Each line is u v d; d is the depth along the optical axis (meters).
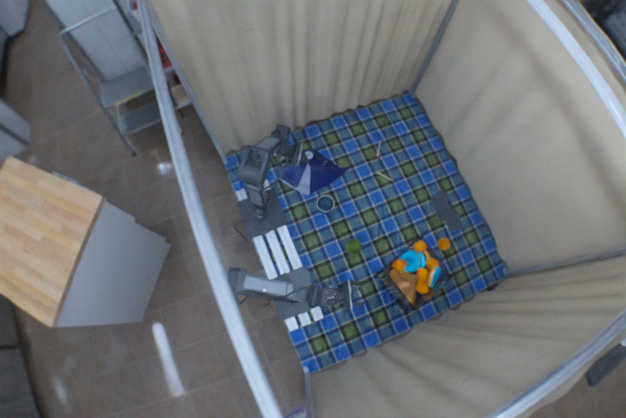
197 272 2.193
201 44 0.923
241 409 1.954
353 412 0.793
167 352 2.046
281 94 1.351
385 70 1.467
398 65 1.451
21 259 1.273
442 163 1.625
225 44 0.955
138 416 1.915
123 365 2.008
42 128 2.504
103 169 2.392
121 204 2.316
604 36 0.632
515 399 0.425
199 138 2.459
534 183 1.132
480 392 0.565
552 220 1.087
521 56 0.950
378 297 1.449
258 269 2.203
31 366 1.966
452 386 0.667
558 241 1.092
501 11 0.939
